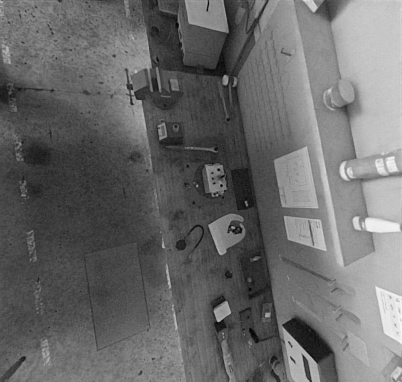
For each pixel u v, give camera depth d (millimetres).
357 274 536
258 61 841
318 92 448
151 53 1004
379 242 466
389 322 472
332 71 481
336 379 664
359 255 450
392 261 445
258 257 1010
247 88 970
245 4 811
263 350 993
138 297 1546
